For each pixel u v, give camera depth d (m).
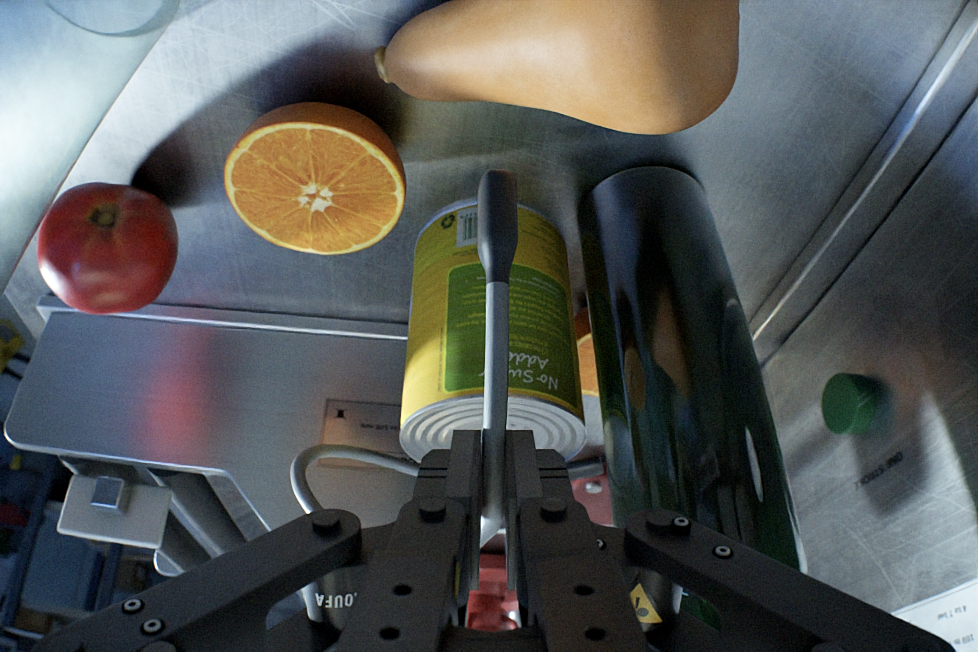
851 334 0.287
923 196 0.239
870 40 0.206
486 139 0.254
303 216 0.246
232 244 0.303
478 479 0.124
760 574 0.087
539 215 0.286
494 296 0.148
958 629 0.191
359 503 0.297
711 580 0.087
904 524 0.234
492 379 0.144
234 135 0.249
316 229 0.252
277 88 0.231
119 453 0.290
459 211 0.282
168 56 0.215
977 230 0.207
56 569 3.042
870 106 0.231
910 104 0.223
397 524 0.105
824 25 0.203
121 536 0.284
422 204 0.284
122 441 0.294
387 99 0.237
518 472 0.127
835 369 0.298
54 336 0.322
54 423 0.292
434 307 0.257
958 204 0.218
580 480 0.512
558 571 0.084
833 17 0.200
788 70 0.221
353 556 0.102
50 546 3.109
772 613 0.078
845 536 0.273
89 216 0.236
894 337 0.255
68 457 0.295
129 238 0.238
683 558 0.093
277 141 0.214
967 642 0.185
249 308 0.346
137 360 0.322
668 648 0.098
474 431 0.149
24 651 1.626
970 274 0.211
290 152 0.219
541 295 0.257
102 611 0.077
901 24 0.199
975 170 0.208
